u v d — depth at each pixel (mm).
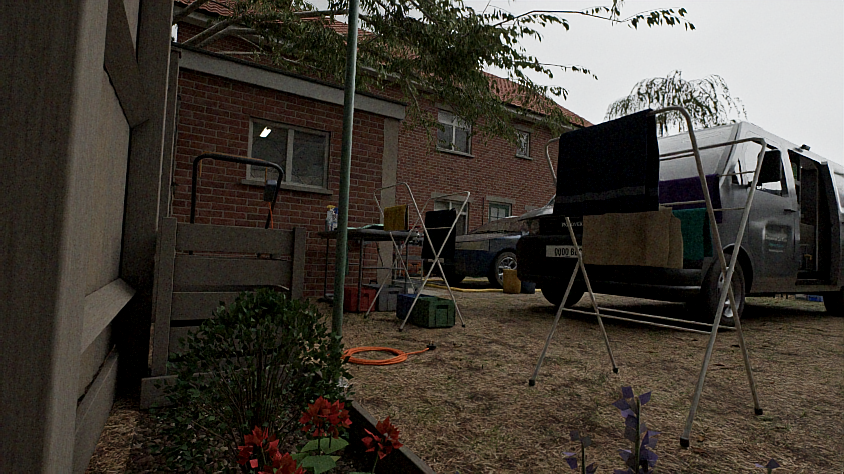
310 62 9179
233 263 1483
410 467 861
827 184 4691
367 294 3828
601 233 1637
